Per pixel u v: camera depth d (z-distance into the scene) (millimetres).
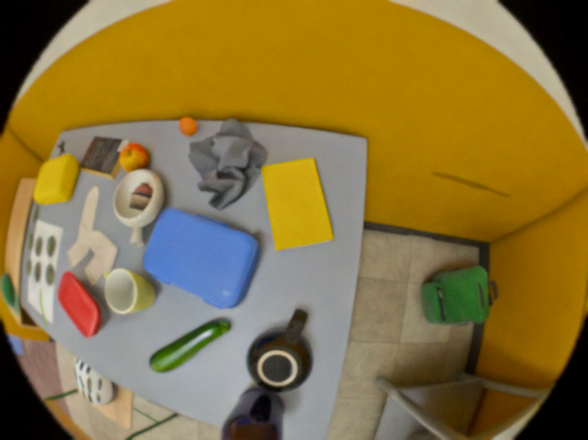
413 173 718
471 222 961
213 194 557
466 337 1115
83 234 532
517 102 319
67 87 426
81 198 564
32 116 496
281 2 284
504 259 992
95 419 929
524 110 325
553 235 624
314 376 454
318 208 522
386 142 608
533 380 472
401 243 1266
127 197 538
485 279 818
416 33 289
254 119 610
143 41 349
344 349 468
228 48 391
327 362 462
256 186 560
